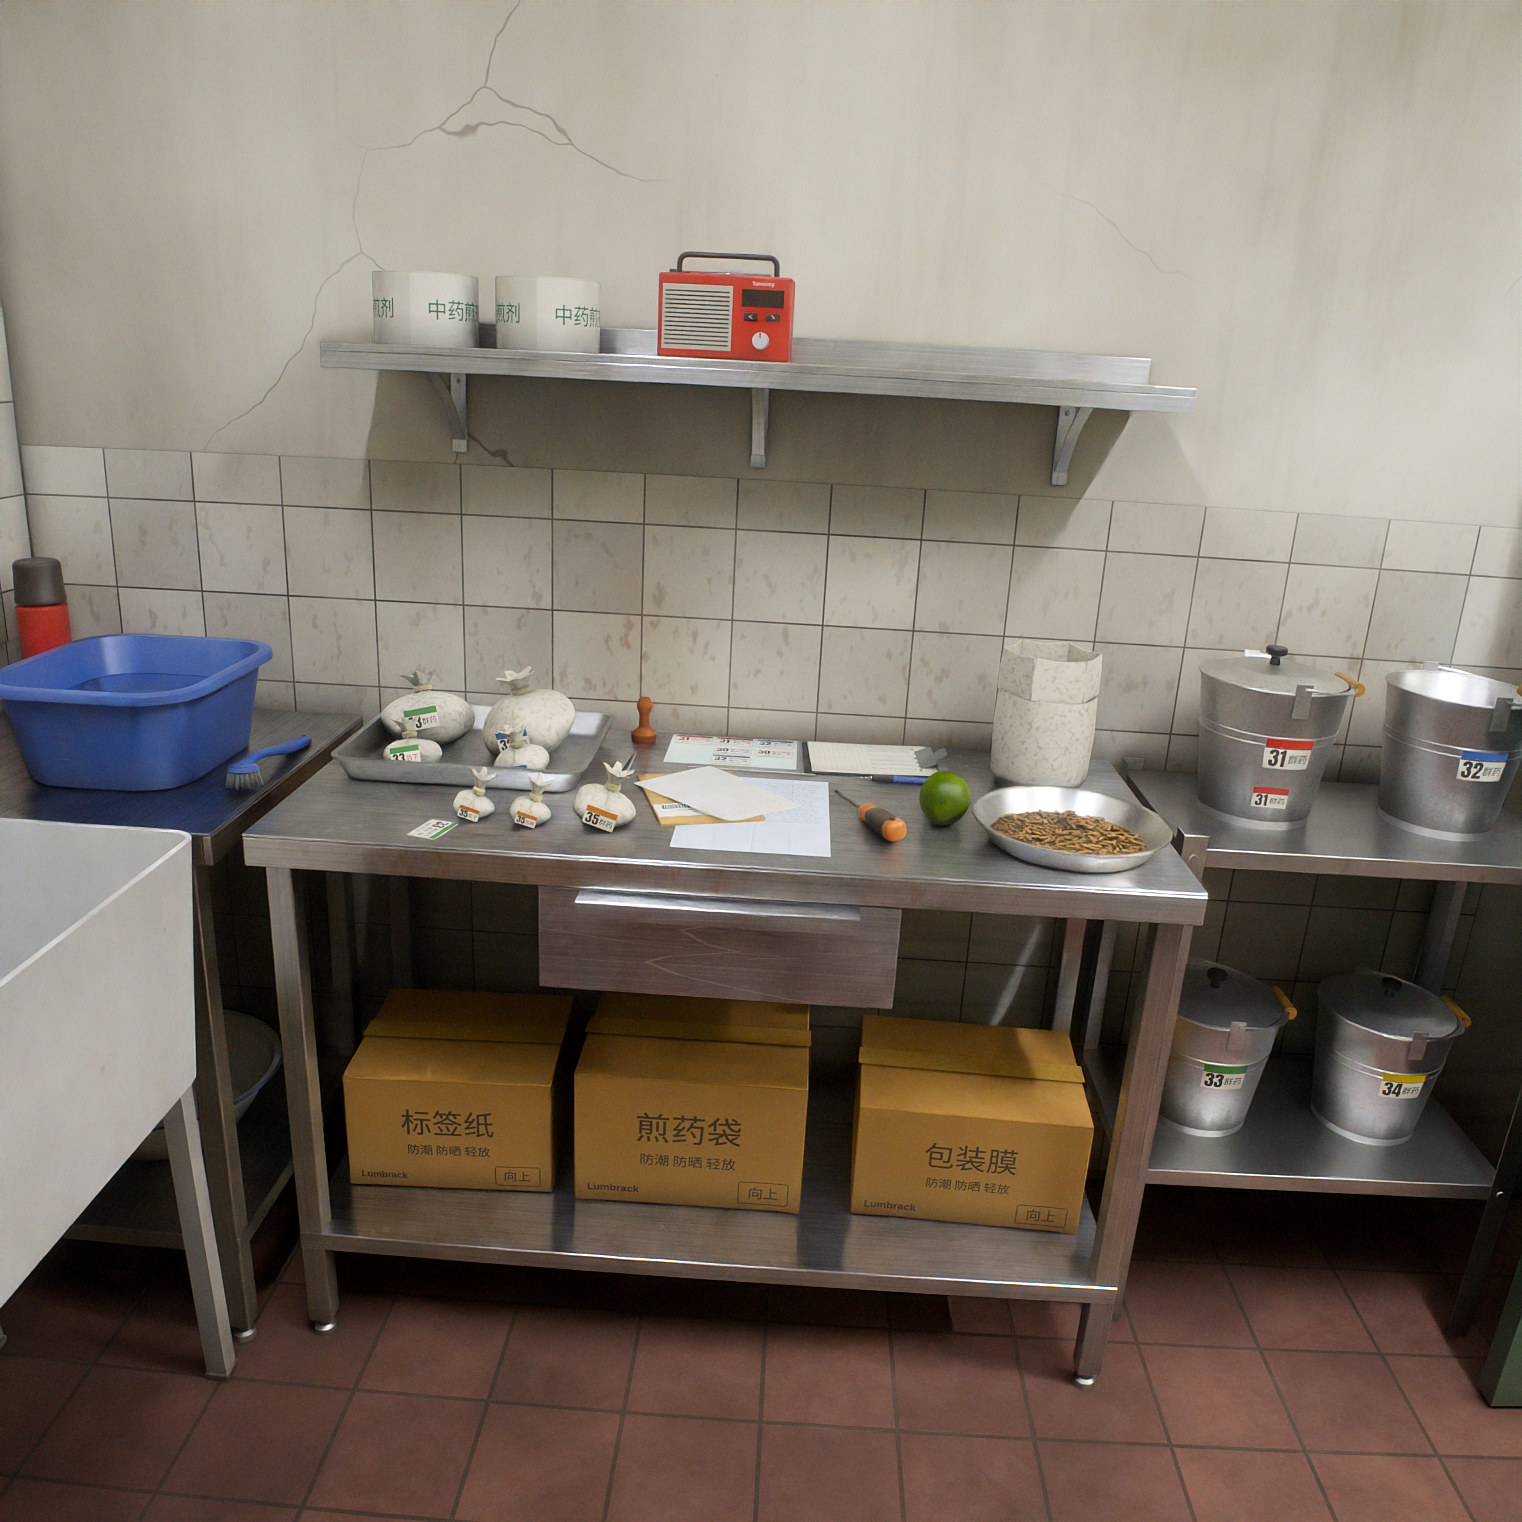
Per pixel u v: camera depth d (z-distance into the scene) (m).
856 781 1.865
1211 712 1.785
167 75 1.770
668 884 1.537
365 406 1.913
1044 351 1.851
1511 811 2.053
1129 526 1.927
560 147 1.786
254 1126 2.003
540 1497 1.588
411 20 1.738
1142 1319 1.958
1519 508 1.896
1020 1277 1.760
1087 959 2.165
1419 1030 1.866
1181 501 1.913
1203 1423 1.758
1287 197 1.769
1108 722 2.028
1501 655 1.968
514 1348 1.835
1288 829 1.786
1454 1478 1.673
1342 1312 1.988
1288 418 1.868
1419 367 1.836
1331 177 1.758
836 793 1.787
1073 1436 1.728
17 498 1.950
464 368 1.639
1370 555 1.926
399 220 1.825
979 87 1.740
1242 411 1.867
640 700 1.977
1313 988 2.168
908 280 1.827
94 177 1.818
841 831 1.659
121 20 1.748
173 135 1.796
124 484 1.962
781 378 1.628
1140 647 1.987
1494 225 1.769
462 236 1.829
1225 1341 1.917
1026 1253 1.810
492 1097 1.830
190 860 1.493
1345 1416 1.777
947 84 1.740
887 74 1.739
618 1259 1.760
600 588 1.989
